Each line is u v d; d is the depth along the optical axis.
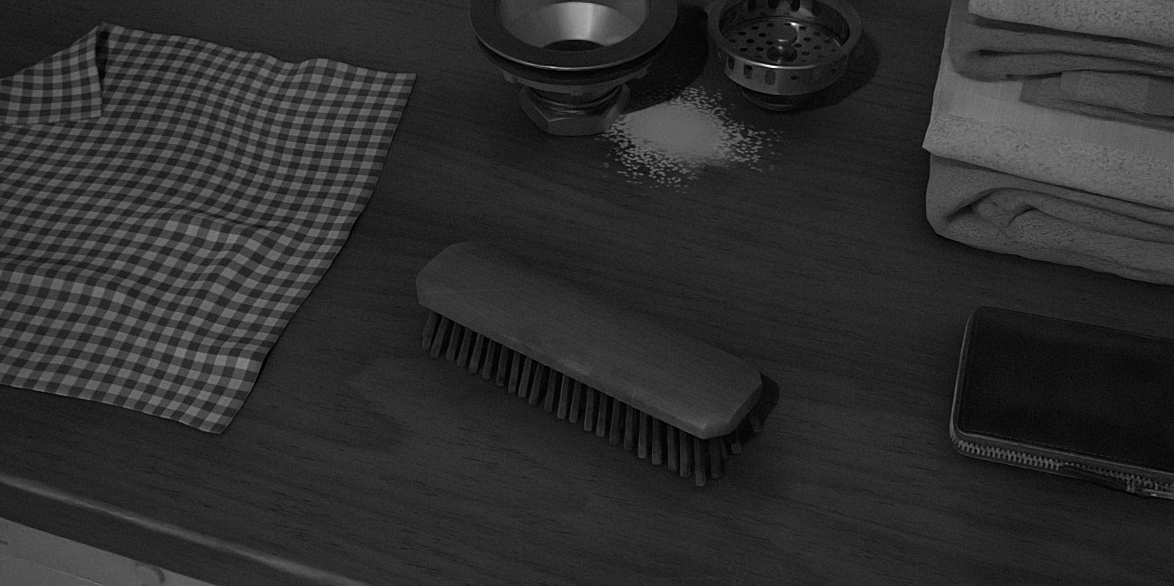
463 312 0.786
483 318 0.782
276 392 0.799
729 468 0.762
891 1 1.038
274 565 0.727
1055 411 0.758
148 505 0.749
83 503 0.752
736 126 0.947
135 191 0.909
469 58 0.997
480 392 0.798
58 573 0.943
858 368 0.807
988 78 0.831
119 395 0.797
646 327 0.773
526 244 0.875
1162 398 0.764
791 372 0.806
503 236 0.880
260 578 0.738
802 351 0.816
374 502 0.749
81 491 0.755
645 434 0.758
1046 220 0.854
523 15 0.952
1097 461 0.742
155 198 0.904
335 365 0.812
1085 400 0.763
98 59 0.997
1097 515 0.740
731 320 0.832
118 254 0.869
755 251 0.869
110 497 0.753
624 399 0.750
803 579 0.716
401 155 0.930
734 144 0.935
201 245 0.874
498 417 0.786
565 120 0.934
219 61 0.995
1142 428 0.751
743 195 0.903
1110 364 0.780
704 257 0.866
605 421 0.770
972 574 0.717
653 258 0.866
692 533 0.735
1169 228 0.834
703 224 0.885
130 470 0.764
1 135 0.946
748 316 0.834
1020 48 0.797
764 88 0.916
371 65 0.993
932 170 0.884
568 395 0.778
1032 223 0.854
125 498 0.752
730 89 0.973
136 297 0.844
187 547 0.742
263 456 0.770
